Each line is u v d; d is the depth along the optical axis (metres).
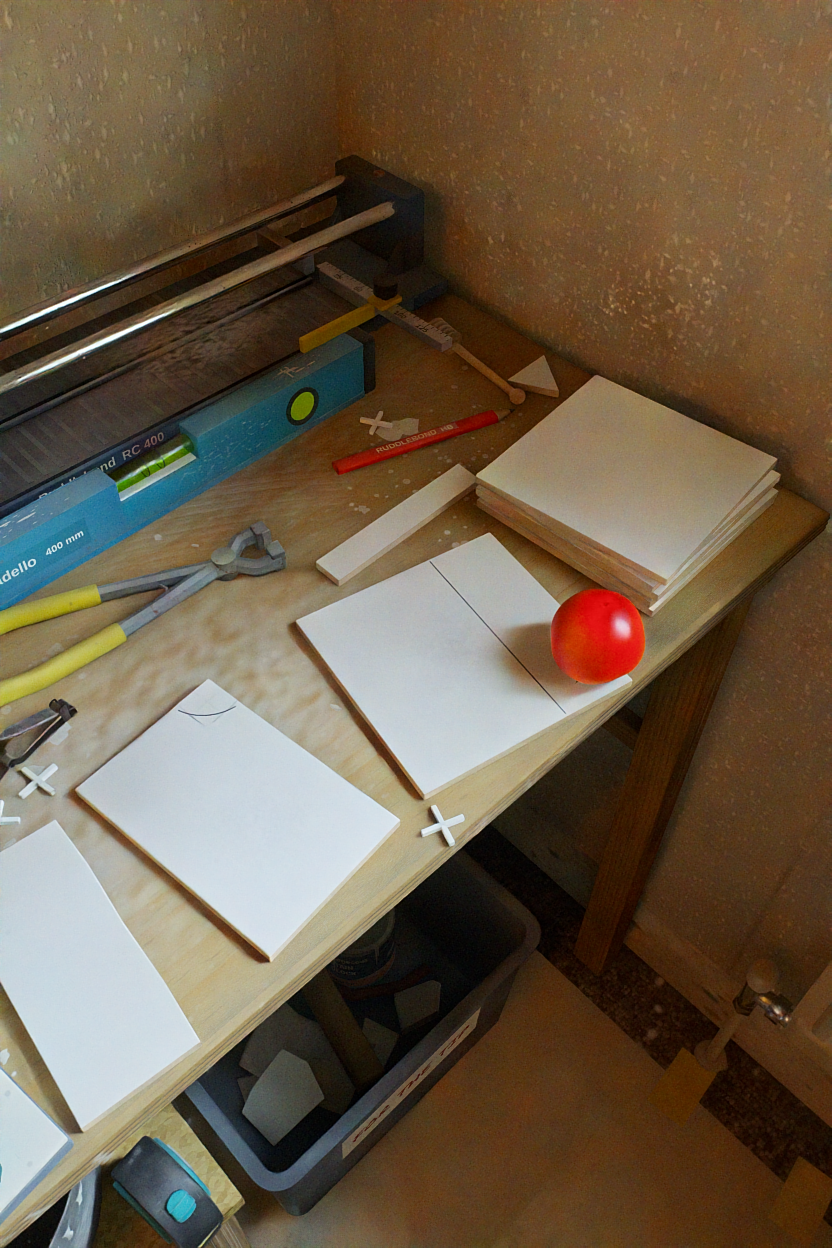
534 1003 1.317
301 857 0.555
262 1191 1.175
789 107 0.643
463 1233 1.150
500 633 0.658
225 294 0.787
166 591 0.670
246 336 0.833
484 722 0.613
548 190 0.818
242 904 0.538
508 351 0.864
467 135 0.850
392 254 0.888
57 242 0.829
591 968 1.341
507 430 0.798
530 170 0.820
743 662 0.938
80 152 0.800
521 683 0.632
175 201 0.884
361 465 0.764
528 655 0.647
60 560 0.686
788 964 1.140
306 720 0.621
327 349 0.782
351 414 0.814
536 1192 1.175
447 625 0.662
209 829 0.565
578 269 0.838
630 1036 1.293
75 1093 0.477
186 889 0.550
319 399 0.786
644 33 0.688
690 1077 1.260
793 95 0.637
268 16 0.847
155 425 0.763
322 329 0.818
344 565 0.695
